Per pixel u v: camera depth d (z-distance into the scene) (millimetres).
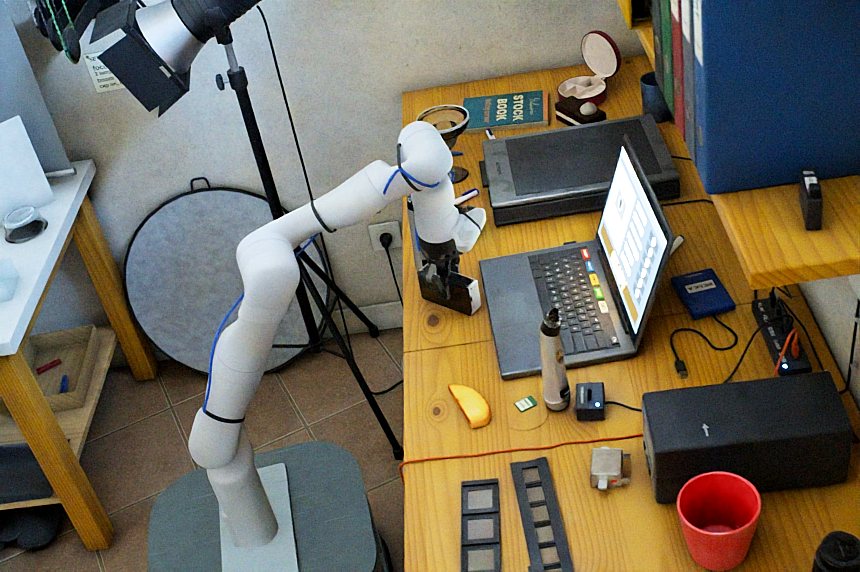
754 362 1675
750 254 999
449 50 2579
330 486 2214
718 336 1738
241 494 2006
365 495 2178
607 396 1672
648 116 2236
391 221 2876
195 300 2917
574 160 2142
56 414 2742
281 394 2935
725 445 1403
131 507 2679
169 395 3011
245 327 1730
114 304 2915
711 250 1924
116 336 2987
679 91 1151
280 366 2994
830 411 1412
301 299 2635
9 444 2643
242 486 1998
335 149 2739
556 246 1989
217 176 2780
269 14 2514
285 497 2196
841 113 1028
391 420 2780
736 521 1408
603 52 2440
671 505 1477
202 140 2715
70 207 2547
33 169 2519
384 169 1648
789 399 1443
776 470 1432
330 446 2309
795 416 1416
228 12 2145
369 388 2895
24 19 2504
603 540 1449
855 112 1027
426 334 1870
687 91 1106
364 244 2920
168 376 3081
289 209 2846
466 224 1762
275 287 1676
